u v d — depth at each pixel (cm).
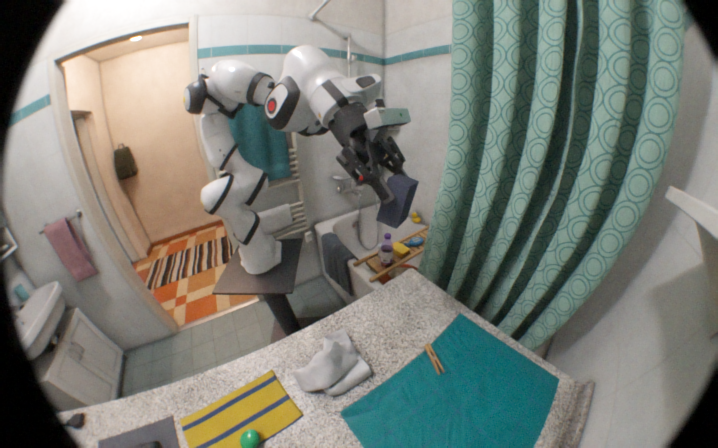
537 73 25.1
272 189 118.9
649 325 12.7
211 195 48.4
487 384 27.7
